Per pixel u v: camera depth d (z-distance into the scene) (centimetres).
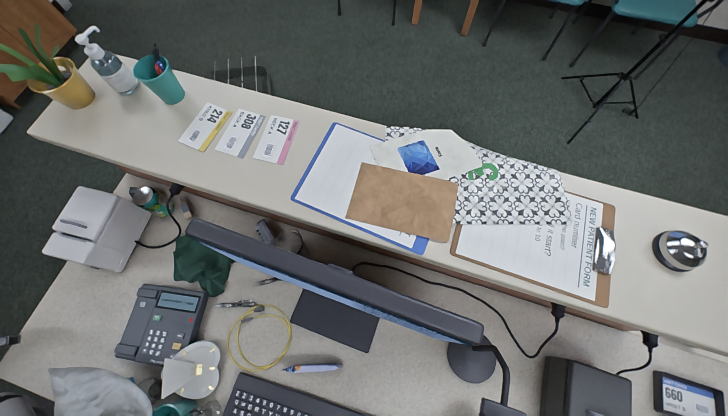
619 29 236.1
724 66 221.9
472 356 87.0
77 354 90.0
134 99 83.1
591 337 90.2
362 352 89.4
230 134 78.5
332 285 53.2
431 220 68.0
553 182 72.3
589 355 88.5
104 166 197.5
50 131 79.6
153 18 245.6
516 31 236.5
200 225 57.4
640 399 84.5
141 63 75.6
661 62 223.9
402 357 88.8
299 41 235.0
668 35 153.3
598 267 64.4
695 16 178.2
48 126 80.2
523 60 225.9
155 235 102.9
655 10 179.9
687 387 84.6
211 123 79.8
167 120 80.5
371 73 223.0
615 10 183.3
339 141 77.1
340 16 244.3
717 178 190.0
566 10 242.5
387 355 89.1
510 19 241.2
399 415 83.7
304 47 232.8
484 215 69.5
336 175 73.7
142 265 99.3
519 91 215.7
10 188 192.5
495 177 72.9
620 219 69.5
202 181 74.0
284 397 83.9
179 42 235.9
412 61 226.7
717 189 187.4
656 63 223.6
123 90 81.5
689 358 88.0
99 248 88.4
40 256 176.6
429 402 84.7
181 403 80.0
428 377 86.9
